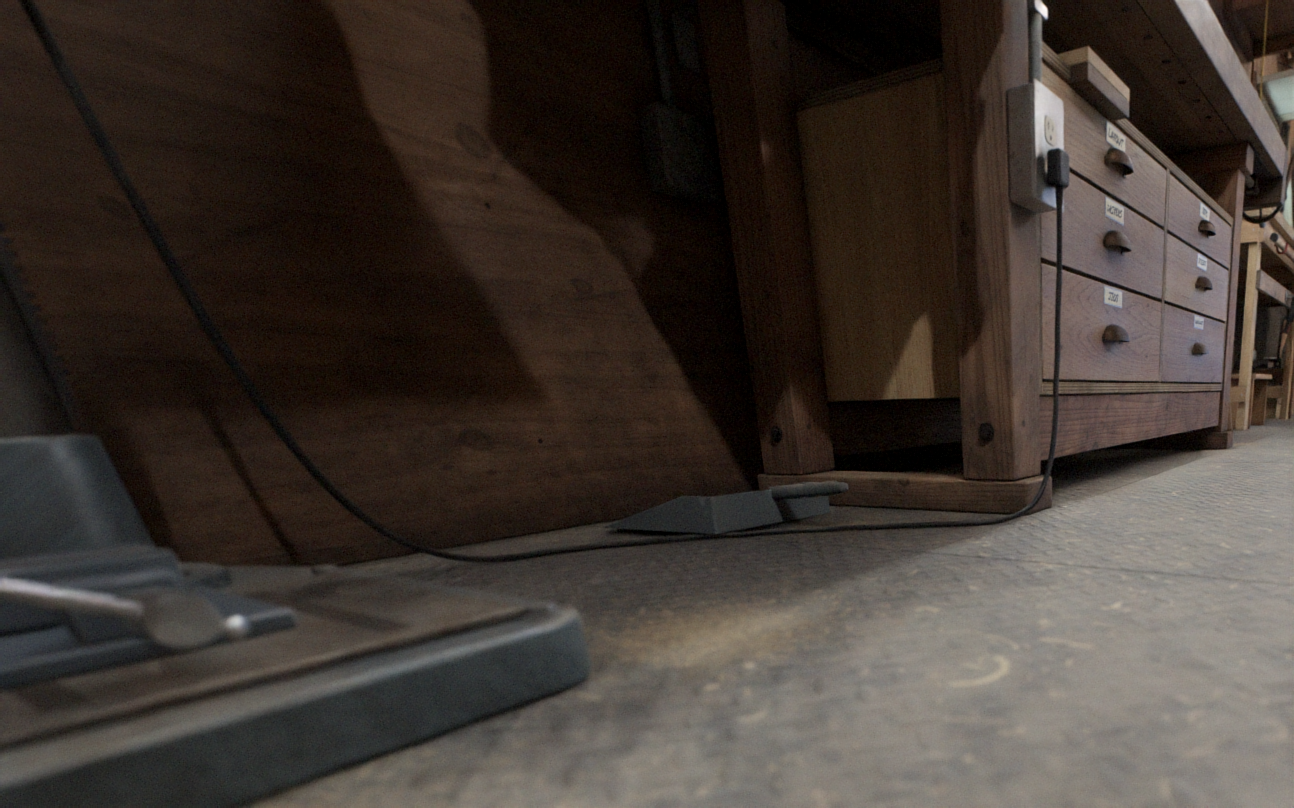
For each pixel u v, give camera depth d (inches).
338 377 32.46
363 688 13.94
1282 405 167.34
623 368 44.07
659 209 44.76
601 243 41.92
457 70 34.82
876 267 45.24
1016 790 12.53
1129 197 51.37
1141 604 23.41
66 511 18.70
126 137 26.38
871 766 13.51
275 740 12.91
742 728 15.28
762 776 13.27
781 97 43.26
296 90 30.08
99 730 11.78
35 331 18.84
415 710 14.75
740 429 52.42
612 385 43.61
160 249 22.35
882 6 47.70
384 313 33.60
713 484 50.99
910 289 44.61
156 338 27.64
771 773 13.37
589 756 14.26
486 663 15.81
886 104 41.67
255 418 30.30
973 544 34.02
